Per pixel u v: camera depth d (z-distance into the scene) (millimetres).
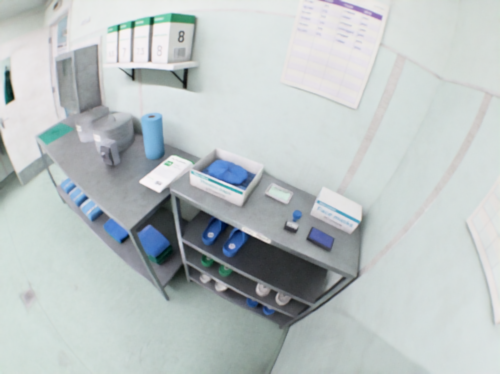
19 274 843
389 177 695
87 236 1403
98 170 839
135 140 1089
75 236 1359
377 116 591
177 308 1214
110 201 720
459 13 178
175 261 1226
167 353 965
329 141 733
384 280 455
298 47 559
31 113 1269
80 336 815
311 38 521
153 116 882
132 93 990
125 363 819
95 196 718
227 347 1086
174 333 1079
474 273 167
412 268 356
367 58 484
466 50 216
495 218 148
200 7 566
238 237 1012
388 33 400
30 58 840
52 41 1018
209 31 631
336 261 648
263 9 512
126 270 1310
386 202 659
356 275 615
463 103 273
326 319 699
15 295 695
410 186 509
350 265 643
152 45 626
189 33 624
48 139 963
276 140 829
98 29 757
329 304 760
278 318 1189
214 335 1132
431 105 453
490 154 181
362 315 469
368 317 433
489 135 183
